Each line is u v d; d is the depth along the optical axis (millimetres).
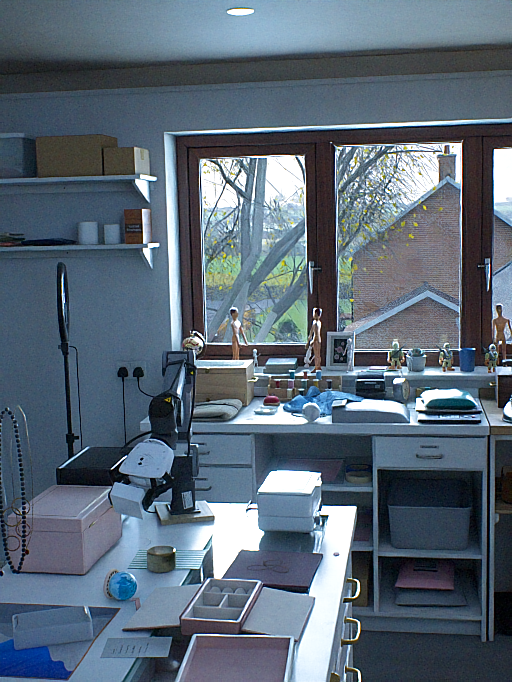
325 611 1951
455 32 3634
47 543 2179
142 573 2187
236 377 4190
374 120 4212
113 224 4311
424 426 3757
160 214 4417
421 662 3708
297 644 1803
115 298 4504
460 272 4478
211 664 1718
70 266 4518
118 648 1804
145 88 4339
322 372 4435
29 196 4504
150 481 2123
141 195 4289
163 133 4366
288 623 1869
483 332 4482
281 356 4635
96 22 3293
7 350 4623
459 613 3893
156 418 2178
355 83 4204
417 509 3881
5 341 4618
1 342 4622
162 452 2173
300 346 4626
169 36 3573
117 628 1894
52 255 4501
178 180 4601
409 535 3909
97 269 4499
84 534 2174
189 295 4667
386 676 3602
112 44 3705
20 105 4453
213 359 4690
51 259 4528
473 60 4089
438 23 3455
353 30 3546
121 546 2374
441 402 3832
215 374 4201
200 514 2568
